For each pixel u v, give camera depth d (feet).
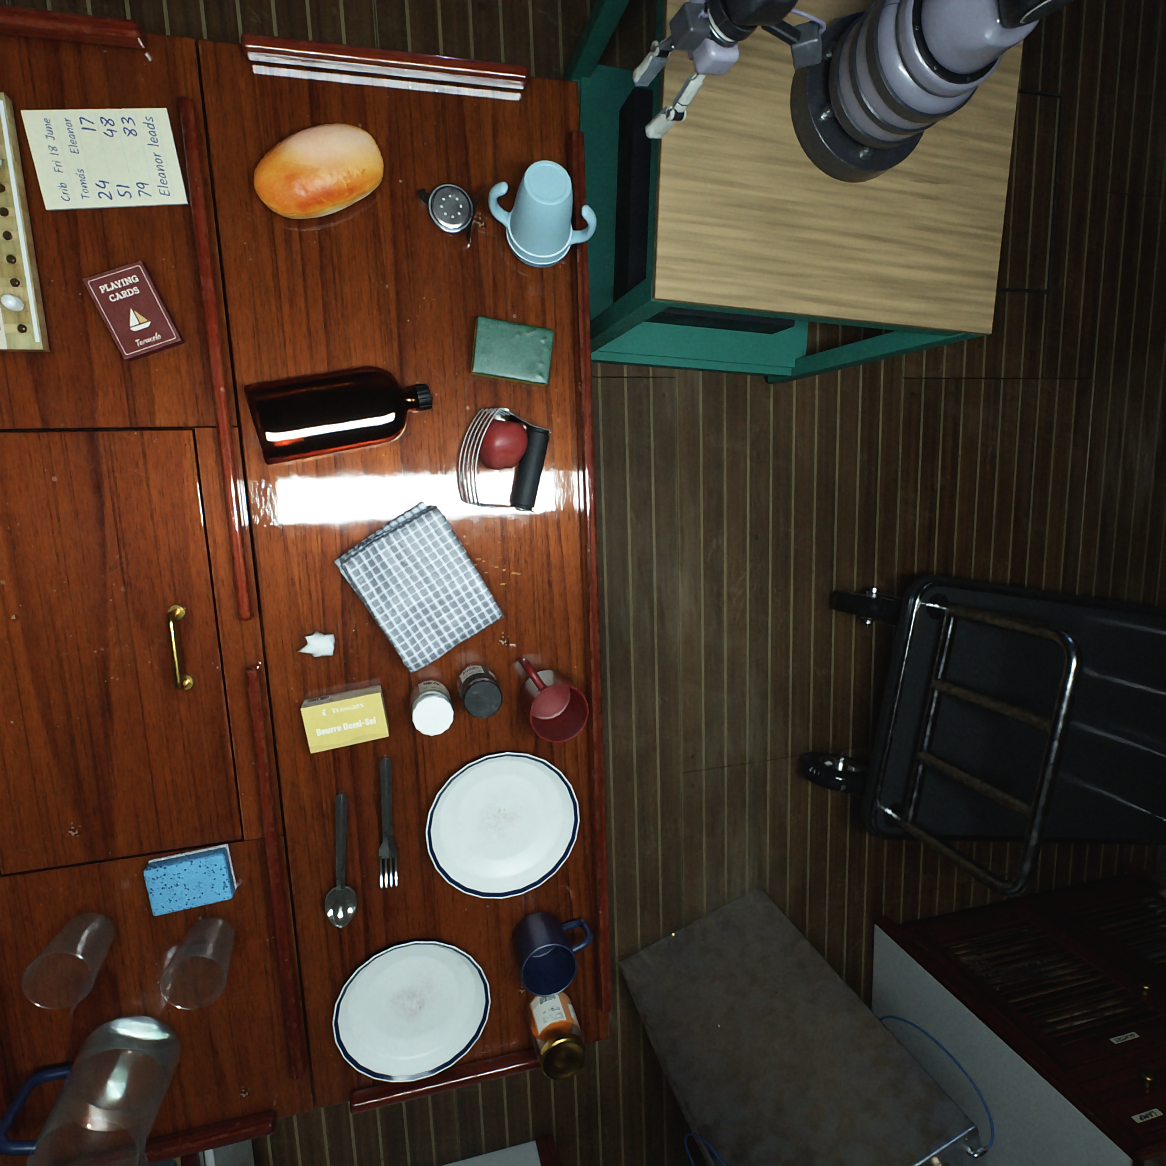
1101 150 6.777
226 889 3.212
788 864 7.064
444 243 3.145
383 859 3.490
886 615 6.147
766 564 6.504
